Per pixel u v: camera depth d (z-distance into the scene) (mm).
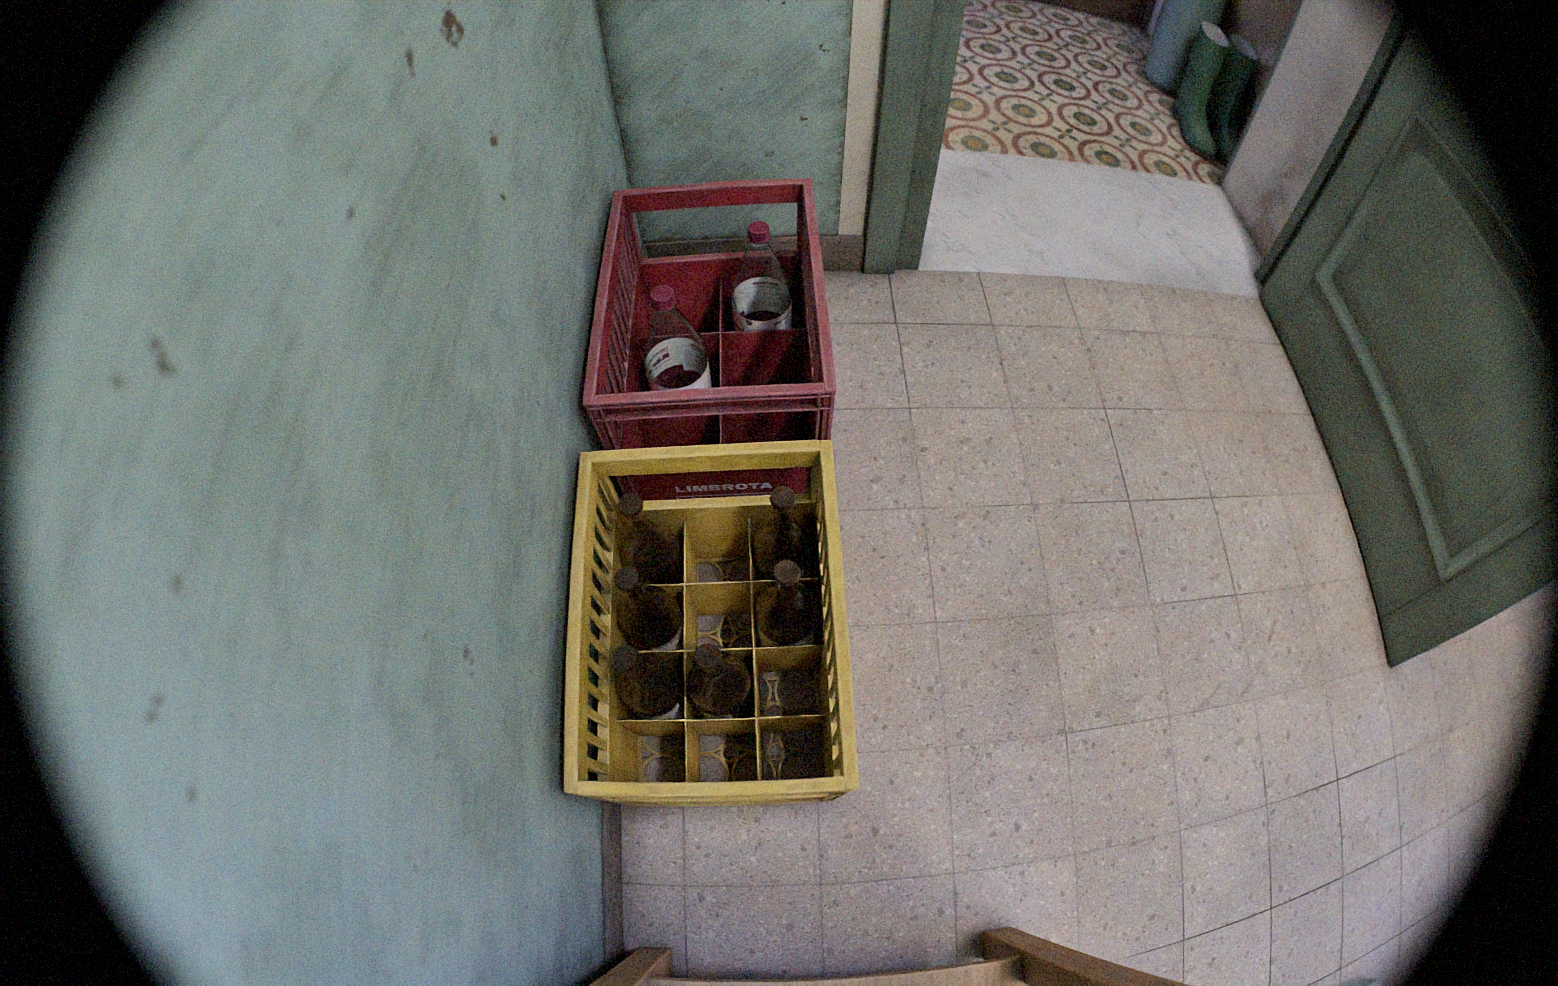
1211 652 1070
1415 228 848
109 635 167
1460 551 832
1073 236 1507
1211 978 808
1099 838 945
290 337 299
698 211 1285
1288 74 1191
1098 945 864
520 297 667
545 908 619
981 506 1201
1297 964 788
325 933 267
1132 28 2124
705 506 987
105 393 168
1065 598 1125
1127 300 1420
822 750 1016
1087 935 874
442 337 493
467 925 441
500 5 519
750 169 1197
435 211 462
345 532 359
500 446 621
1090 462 1238
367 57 326
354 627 361
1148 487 1214
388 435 413
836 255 1398
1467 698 967
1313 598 1103
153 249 186
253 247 257
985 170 1609
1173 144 1729
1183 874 902
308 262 308
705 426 1168
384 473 408
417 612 446
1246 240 1546
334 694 331
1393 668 1023
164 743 188
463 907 442
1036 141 1680
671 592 1007
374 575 390
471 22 466
